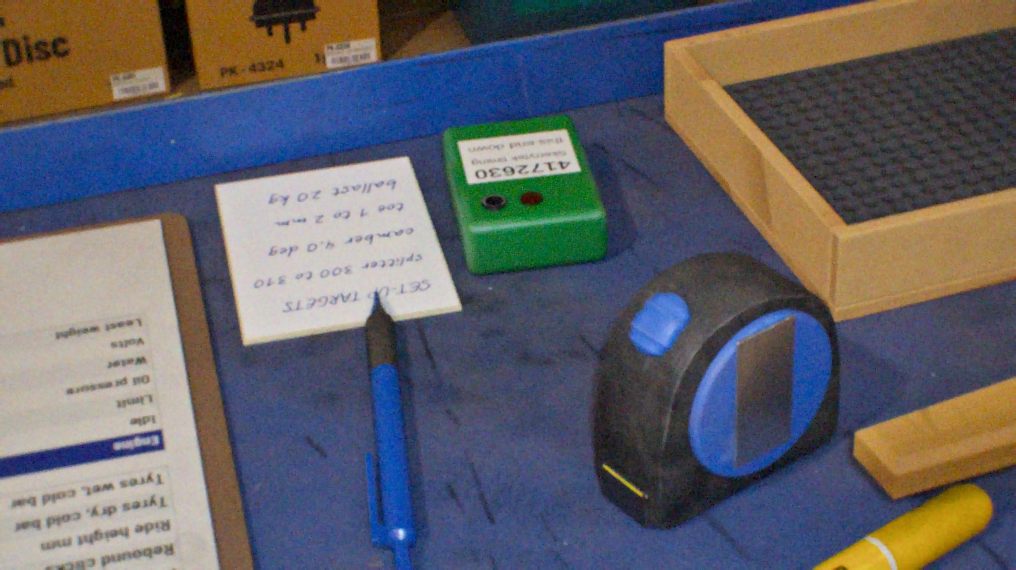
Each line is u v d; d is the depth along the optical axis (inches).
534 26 91.93
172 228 28.02
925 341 25.16
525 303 26.27
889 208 26.81
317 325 25.95
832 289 25.38
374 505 22.61
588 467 23.36
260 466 23.65
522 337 25.62
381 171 29.20
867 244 25.02
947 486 22.78
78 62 88.54
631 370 21.74
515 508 22.80
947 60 30.27
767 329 21.47
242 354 25.58
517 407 24.39
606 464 22.55
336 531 22.60
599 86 30.52
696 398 21.46
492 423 24.14
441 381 24.91
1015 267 26.08
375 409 24.02
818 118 28.95
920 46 30.69
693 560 21.93
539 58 29.94
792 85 29.82
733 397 21.69
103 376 25.01
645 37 30.28
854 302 25.48
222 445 23.83
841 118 28.92
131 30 88.50
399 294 26.48
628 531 22.38
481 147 28.03
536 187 27.07
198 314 26.19
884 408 24.05
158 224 28.01
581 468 23.35
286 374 25.18
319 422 24.31
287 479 23.42
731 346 21.37
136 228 27.94
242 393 24.88
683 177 28.79
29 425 24.23
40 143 28.33
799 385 22.34
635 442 21.89
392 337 25.25
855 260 25.10
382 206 28.38
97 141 28.57
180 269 27.12
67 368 25.19
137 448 23.75
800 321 21.84
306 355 25.50
